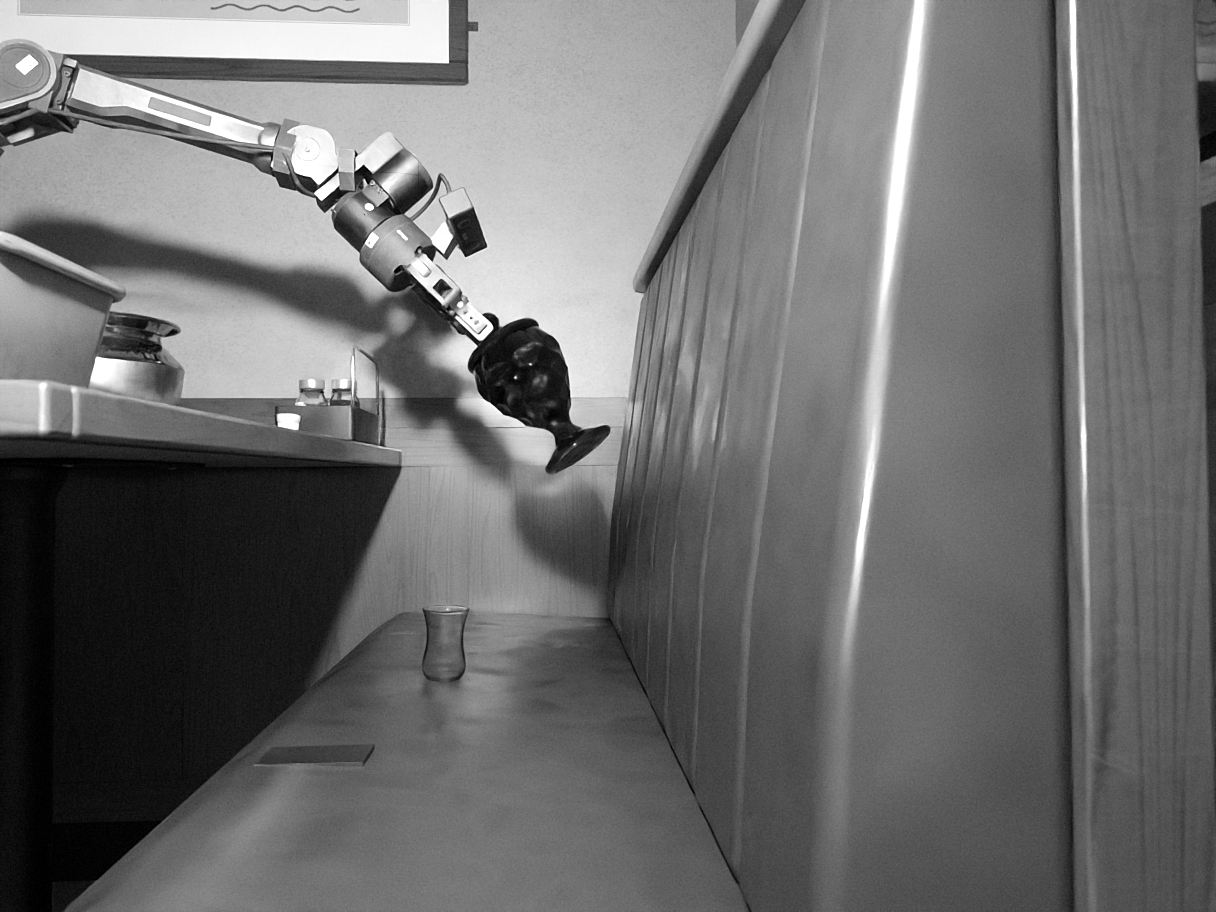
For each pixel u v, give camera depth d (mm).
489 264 1566
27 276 504
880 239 385
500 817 620
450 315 908
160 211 1530
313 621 1529
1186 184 384
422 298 935
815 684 385
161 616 1510
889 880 371
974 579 377
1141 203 382
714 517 647
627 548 1232
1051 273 385
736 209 732
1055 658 380
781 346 532
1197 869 376
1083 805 377
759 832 464
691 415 831
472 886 514
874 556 374
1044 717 377
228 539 1523
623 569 1276
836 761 373
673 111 1595
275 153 901
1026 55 385
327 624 1530
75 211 1521
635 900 506
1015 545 378
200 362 1528
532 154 1576
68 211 1520
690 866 554
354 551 1537
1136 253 381
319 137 916
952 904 372
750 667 501
